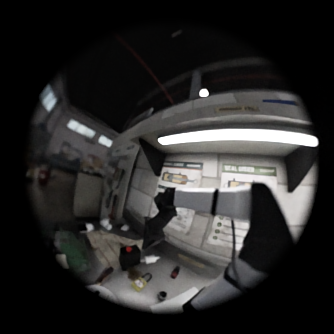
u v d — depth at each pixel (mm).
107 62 873
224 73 1048
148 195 555
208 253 227
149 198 535
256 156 254
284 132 76
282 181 148
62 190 1111
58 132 1955
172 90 2081
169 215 229
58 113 1460
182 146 407
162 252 299
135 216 506
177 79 1362
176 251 270
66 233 86
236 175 291
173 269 193
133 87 2027
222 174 331
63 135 2299
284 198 123
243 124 152
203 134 225
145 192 575
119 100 2619
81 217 821
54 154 1796
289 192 108
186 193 186
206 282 110
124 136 1390
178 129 279
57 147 2066
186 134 260
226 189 115
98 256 138
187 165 451
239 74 870
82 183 936
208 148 356
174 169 491
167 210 230
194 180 401
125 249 182
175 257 256
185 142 360
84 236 189
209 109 170
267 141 157
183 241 318
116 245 252
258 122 123
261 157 237
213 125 206
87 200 986
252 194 65
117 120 4164
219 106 155
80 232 191
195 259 211
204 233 286
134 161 742
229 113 135
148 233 192
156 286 98
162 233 225
